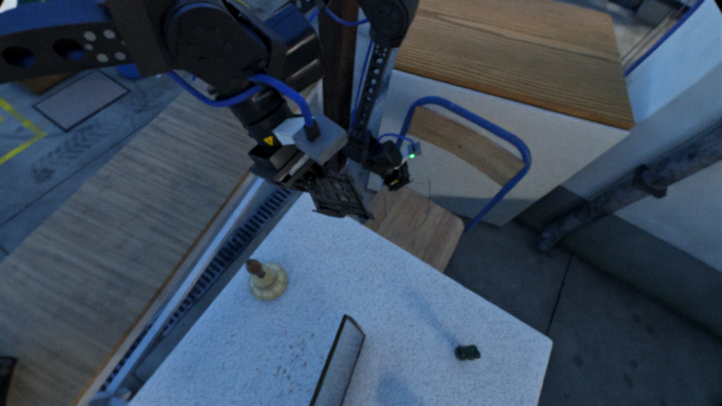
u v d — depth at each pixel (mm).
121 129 1655
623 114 894
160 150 711
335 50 905
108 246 597
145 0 197
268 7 2285
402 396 552
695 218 1058
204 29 217
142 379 1137
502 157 802
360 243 683
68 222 613
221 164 706
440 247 1000
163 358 1173
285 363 561
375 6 456
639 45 2457
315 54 297
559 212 1389
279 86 236
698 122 852
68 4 195
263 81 261
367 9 465
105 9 200
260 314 597
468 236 1527
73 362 504
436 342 600
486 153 830
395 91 990
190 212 645
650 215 1146
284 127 305
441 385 565
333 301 620
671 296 1380
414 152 811
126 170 679
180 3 205
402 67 925
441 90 936
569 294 1430
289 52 279
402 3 446
